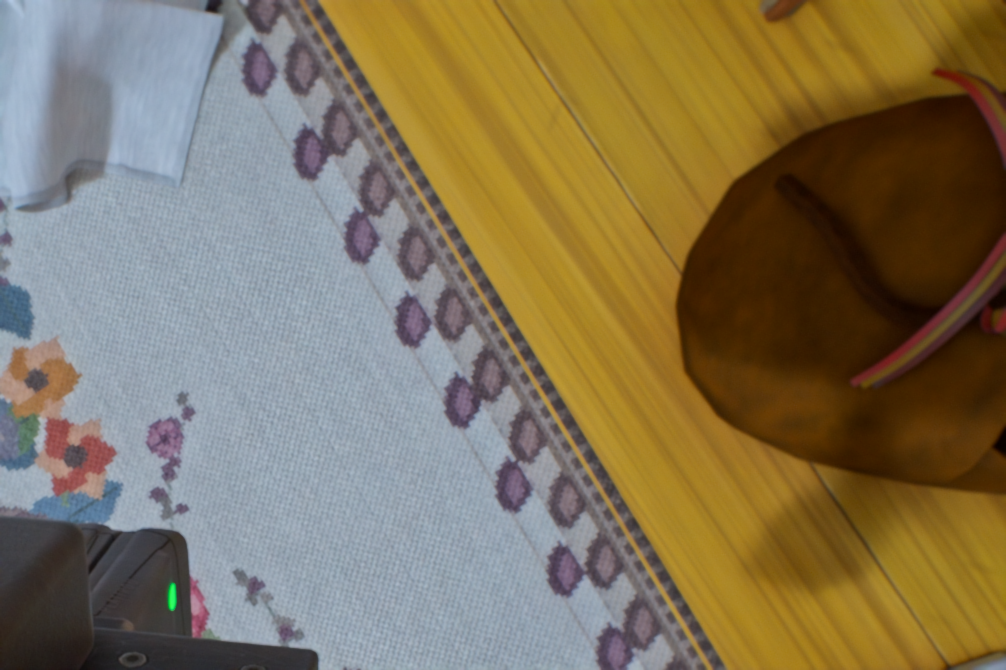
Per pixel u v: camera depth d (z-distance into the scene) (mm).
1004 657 428
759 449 448
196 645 161
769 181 387
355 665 487
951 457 351
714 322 398
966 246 336
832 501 445
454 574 475
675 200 444
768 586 452
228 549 493
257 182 474
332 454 480
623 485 459
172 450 493
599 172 449
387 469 476
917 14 422
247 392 484
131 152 482
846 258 354
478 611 474
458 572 474
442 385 468
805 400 374
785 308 375
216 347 485
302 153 469
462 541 473
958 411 341
